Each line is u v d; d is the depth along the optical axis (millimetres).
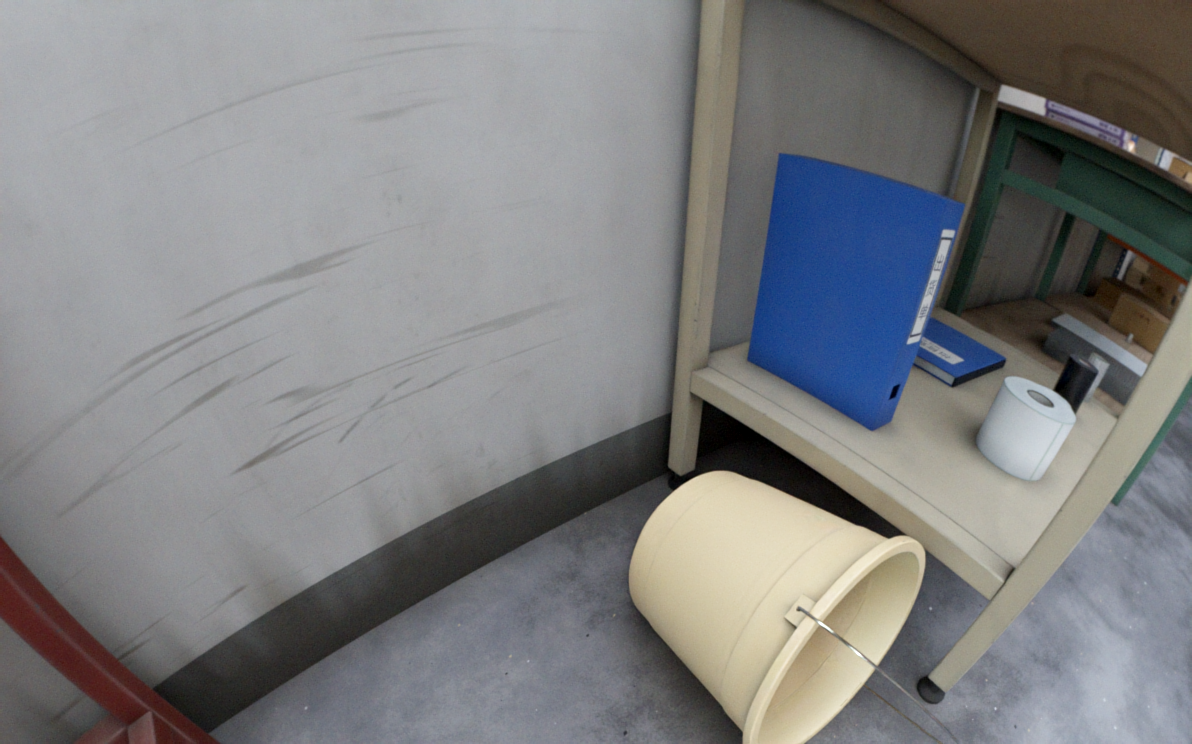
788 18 368
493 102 330
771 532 492
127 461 337
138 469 350
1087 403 816
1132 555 895
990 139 738
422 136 322
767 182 583
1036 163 906
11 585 241
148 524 390
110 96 119
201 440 385
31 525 282
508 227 447
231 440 409
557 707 653
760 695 448
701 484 572
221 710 595
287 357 398
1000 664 712
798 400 671
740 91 444
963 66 476
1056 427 530
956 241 875
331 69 222
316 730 616
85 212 170
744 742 501
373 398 492
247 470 442
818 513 515
